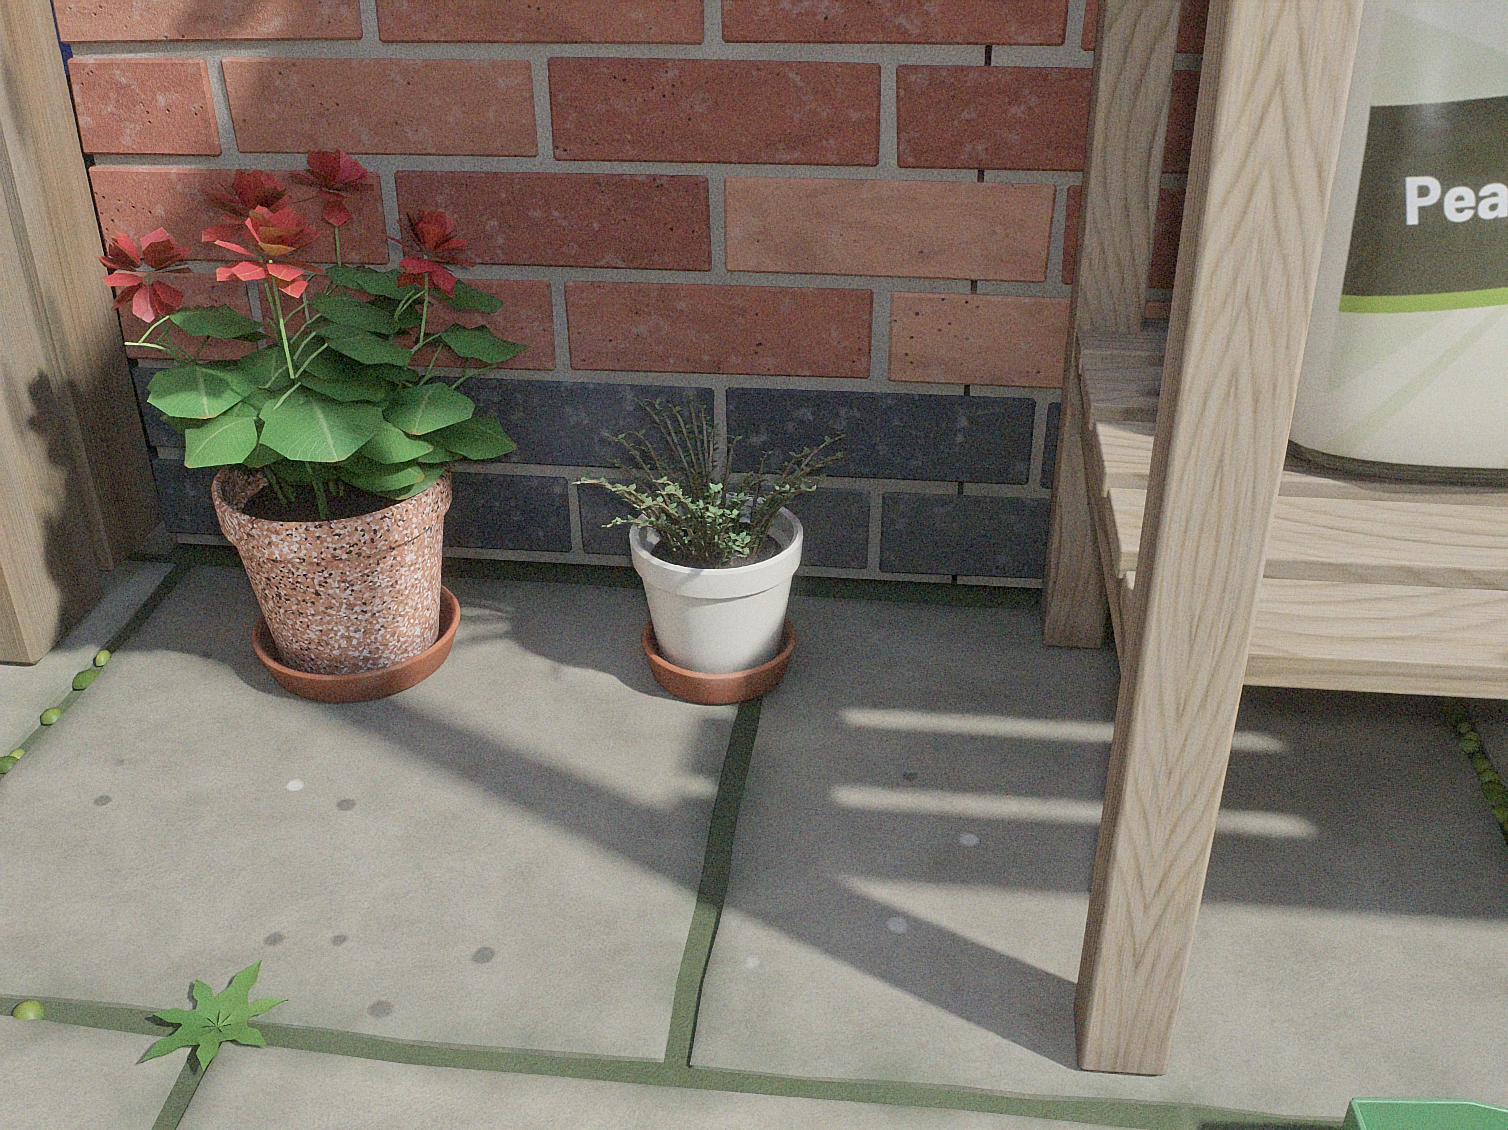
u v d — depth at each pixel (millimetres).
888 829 858
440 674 1006
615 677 1001
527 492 1102
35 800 886
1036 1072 701
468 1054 722
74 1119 679
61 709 985
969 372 1012
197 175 1010
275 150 996
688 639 947
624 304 1019
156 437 1118
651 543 978
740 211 977
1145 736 599
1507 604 621
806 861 835
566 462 1085
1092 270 889
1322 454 721
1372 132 650
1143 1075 698
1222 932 781
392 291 950
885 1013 734
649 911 802
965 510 1066
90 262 1032
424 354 1056
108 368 1065
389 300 979
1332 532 678
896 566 1094
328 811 878
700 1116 680
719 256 998
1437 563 652
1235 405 525
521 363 1051
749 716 966
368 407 842
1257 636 601
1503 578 650
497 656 1025
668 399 1052
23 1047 717
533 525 1115
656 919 796
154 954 772
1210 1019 728
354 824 867
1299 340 510
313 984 754
